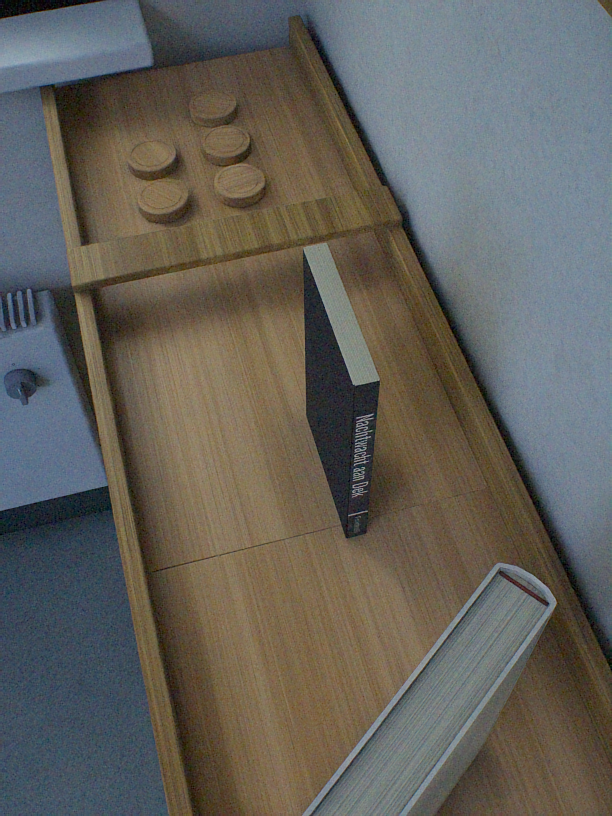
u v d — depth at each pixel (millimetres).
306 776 598
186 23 1027
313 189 913
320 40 1007
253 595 670
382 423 754
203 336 808
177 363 791
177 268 797
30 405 1323
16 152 1100
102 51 931
